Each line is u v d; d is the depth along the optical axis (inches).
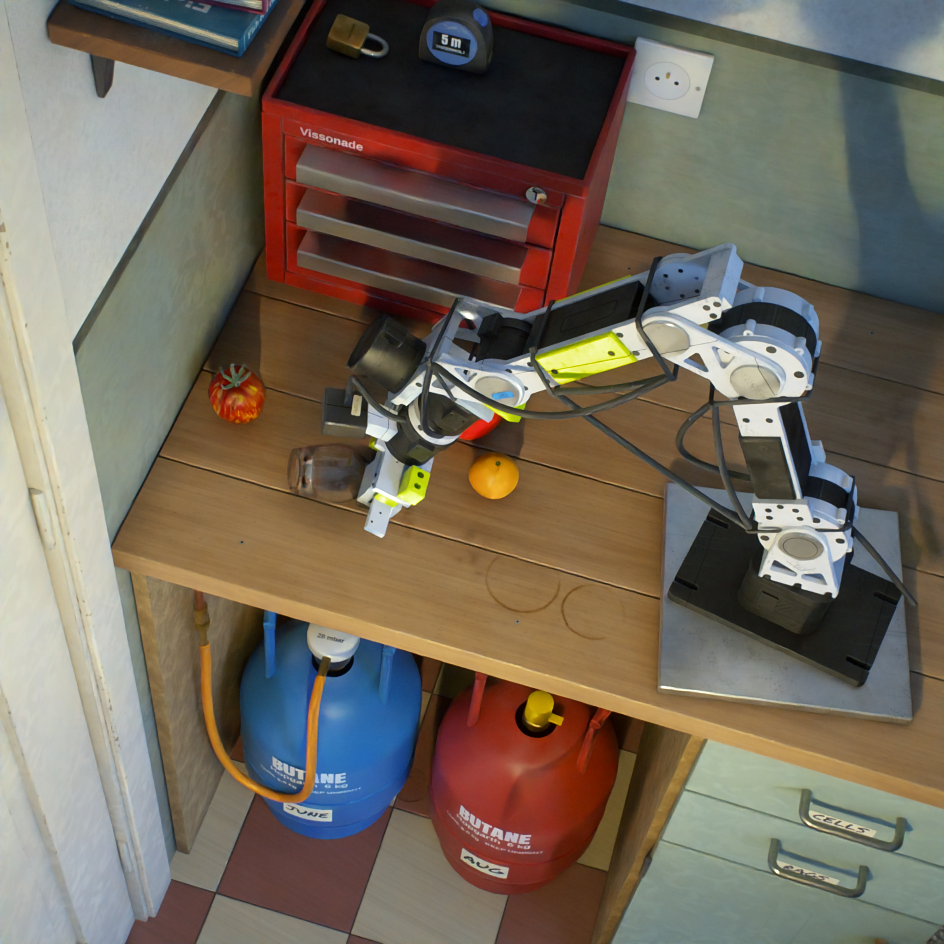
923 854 65.25
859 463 68.79
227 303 69.70
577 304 54.97
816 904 71.89
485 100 64.71
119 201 53.45
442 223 65.71
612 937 82.43
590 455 67.71
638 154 71.64
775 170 70.25
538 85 65.51
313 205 65.67
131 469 62.95
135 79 51.82
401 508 65.28
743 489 67.43
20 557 55.21
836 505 57.77
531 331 55.82
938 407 70.99
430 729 97.76
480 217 62.88
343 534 64.30
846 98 66.24
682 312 50.79
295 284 71.37
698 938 78.79
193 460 65.69
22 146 43.75
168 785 84.27
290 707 82.51
